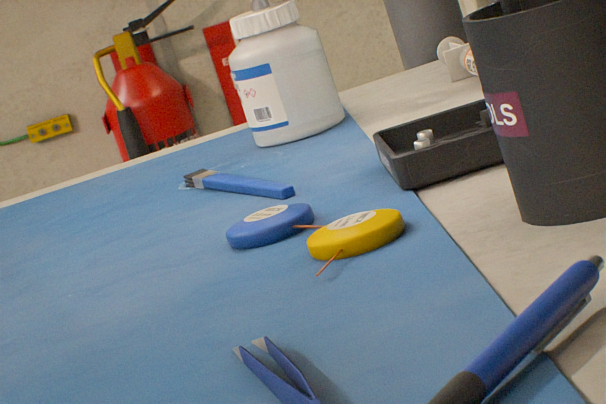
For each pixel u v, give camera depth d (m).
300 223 0.724
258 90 0.983
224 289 0.663
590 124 0.583
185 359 0.576
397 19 1.187
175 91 2.489
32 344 0.676
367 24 2.608
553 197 0.597
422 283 0.574
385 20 2.609
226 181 0.886
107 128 2.510
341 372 0.502
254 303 0.624
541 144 0.592
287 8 0.985
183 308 0.653
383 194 0.749
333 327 0.555
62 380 0.602
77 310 0.713
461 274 0.570
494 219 0.642
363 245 0.646
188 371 0.559
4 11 2.564
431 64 1.151
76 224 0.945
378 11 2.605
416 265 0.602
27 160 2.610
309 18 2.600
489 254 0.592
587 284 0.480
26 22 2.569
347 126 0.982
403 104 1.010
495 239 0.610
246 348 0.564
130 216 0.912
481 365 0.432
